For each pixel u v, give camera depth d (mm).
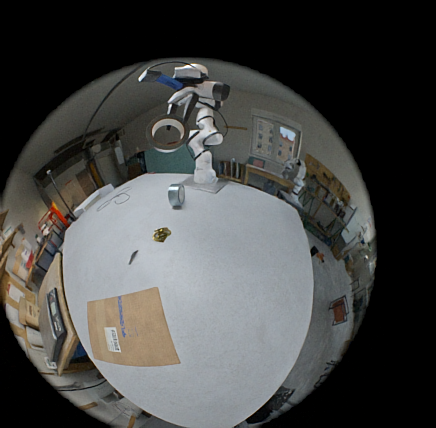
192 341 172
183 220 412
